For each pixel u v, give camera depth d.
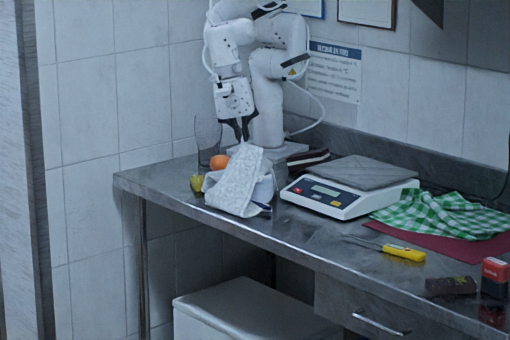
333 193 2.668
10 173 3.092
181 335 3.194
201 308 3.126
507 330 1.972
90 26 2.961
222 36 2.652
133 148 3.150
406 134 2.935
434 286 2.140
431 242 2.429
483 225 2.512
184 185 2.931
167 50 3.135
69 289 3.142
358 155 2.880
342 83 3.102
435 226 2.496
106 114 3.064
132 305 3.294
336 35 3.086
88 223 3.121
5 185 3.139
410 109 2.900
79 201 3.084
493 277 2.113
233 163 2.711
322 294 2.438
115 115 3.083
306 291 3.448
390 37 2.907
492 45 2.616
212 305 3.143
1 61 2.992
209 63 3.238
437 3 2.696
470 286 2.142
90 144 3.057
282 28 3.006
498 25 2.587
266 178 2.716
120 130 3.106
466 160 2.742
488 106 2.667
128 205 3.190
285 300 3.152
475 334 2.026
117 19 3.008
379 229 2.528
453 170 2.779
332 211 2.608
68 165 3.034
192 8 3.151
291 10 3.203
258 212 2.663
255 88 3.119
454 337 2.112
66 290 3.134
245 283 3.289
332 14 3.081
